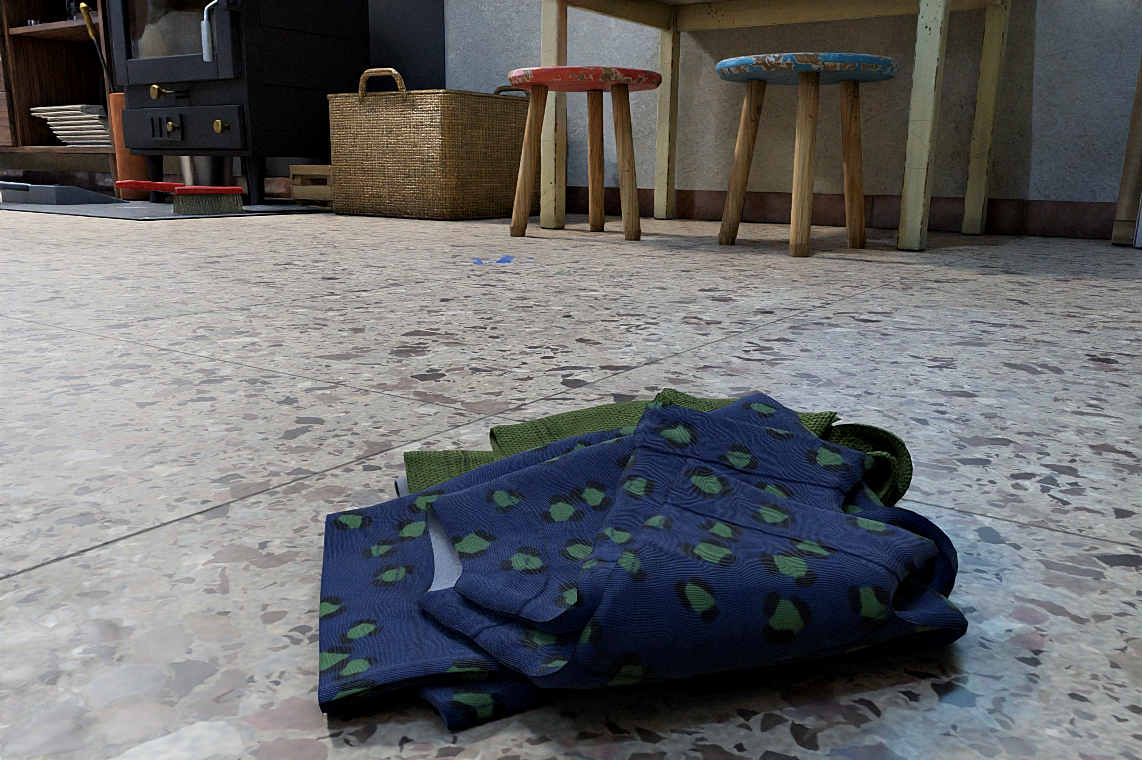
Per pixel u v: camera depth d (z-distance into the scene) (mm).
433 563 271
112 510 340
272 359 601
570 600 235
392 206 2130
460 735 209
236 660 239
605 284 1003
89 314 764
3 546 307
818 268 1193
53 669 234
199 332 691
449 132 2010
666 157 2176
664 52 2130
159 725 211
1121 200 1609
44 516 333
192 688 226
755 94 1449
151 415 466
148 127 2511
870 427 329
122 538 315
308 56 2430
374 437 434
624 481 281
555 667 210
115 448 412
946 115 1893
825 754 204
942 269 1203
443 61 2589
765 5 1991
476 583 243
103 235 1543
